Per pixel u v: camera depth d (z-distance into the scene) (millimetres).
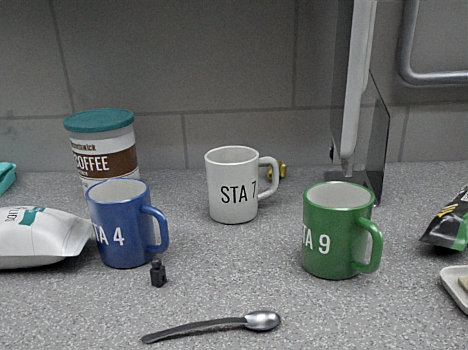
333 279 554
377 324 485
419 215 688
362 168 858
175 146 887
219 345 469
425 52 779
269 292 542
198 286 560
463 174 810
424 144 859
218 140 876
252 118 851
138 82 830
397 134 852
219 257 615
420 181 794
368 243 627
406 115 833
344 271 547
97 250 647
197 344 472
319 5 751
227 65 806
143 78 826
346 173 697
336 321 492
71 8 774
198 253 626
